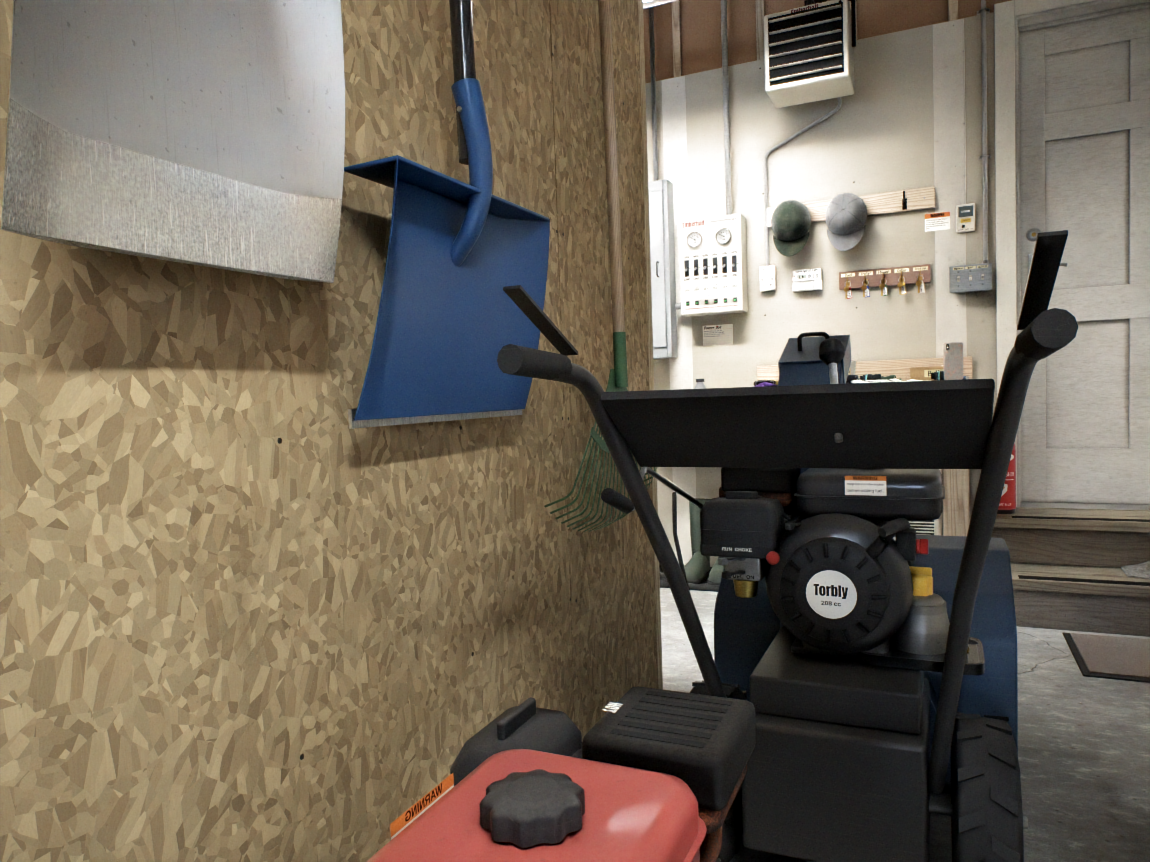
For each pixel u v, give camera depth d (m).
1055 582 2.843
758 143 3.762
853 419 0.942
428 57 1.251
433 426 1.255
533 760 0.566
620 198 2.002
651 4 3.119
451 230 1.181
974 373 3.442
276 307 0.959
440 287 1.161
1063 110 3.355
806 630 1.397
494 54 1.438
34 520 0.700
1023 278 3.444
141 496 0.795
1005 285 3.361
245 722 0.911
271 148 0.849
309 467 1.007
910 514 1.400
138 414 0.793
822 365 1.703
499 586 1.437
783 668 1.446
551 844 0.460
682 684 2.467
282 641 0.963
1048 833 1.589
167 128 0.734
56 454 0.718
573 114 1.748
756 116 3.758
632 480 1.123
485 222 1.268
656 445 1.096
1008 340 3.370
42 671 0.705
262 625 0.935
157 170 0.725
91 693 0.746
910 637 1.440
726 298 3.758
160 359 0.816
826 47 3.272
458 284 1.204
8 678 0.680
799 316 3.734
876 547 1.350
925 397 0.877
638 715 0.626
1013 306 3.354
